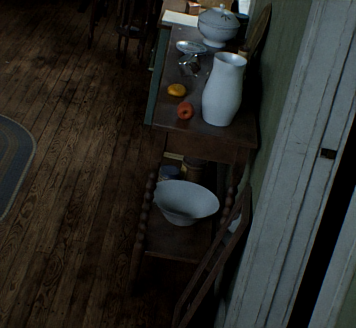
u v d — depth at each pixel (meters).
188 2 4.477
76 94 4.731
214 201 3.271
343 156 3.307
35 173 3.797
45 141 4.113
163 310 3.051
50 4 6.190
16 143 4.021
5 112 4.326
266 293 2.481
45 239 3.322
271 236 2.396
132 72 5.232
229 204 2.859
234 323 2.565
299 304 3.260
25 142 4.050
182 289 3.196
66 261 3.212
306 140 2.240
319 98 2.179
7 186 3.632
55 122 4.336
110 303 3.026
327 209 3.430
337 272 1.359
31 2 6.142
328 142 2.240
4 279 3.030
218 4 4.650
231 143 2.711
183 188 3.344
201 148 2.771
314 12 2.087
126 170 4.003
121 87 4.965
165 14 4.338
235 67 2.660
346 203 4.058
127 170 4.005
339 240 1.387
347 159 3.956
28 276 3.076
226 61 2.778
